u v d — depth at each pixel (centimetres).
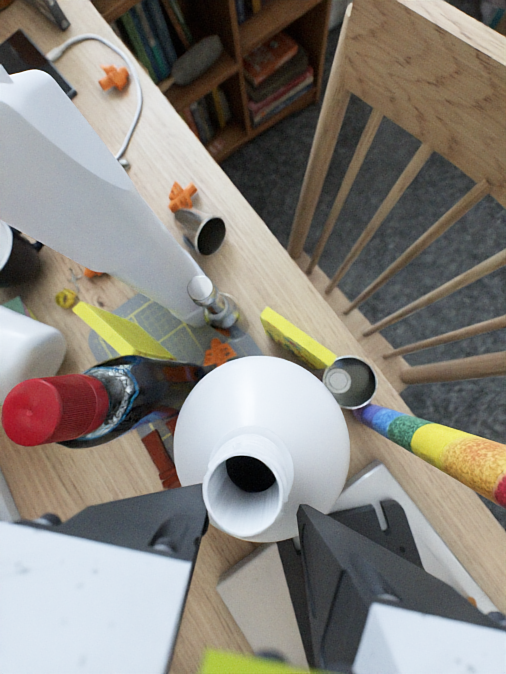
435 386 97.4
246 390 12.5
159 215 35.5
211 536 29.6
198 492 10.2
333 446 12.3
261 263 33.0
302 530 10.5
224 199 34.7
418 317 101.1
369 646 5.2
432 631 5.1
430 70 21.7
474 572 26.5
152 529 6.7
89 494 31.7
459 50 19.6
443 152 25.6
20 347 26.1
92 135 12.8
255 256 33.2
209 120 105.7
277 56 96.6
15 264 31.4
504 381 95.1
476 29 19.1
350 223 108.8
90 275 34.5
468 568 26.6
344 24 24.1
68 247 12.1
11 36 41.4
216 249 33.7
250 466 23.2
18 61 40.6
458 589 25.0
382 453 28.8
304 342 21.4
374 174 110.4
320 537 8.6
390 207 34.0
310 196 43.1
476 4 85.9
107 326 23.3
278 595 26.6
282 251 32.9
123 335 24.1
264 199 114.3
